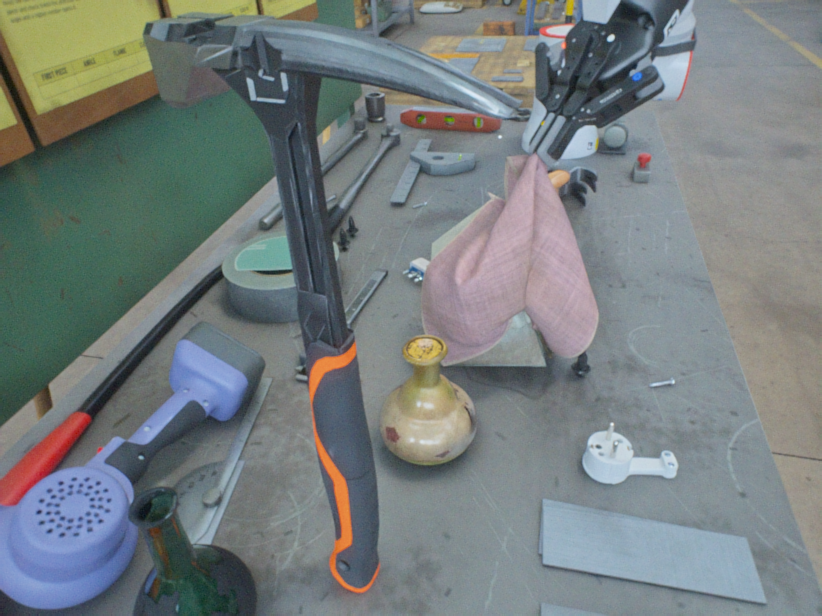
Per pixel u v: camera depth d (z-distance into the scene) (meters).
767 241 2.585
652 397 0.575
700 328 0.663
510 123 1.292
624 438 0.499
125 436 0.561
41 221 0.568
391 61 0.195
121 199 0.669
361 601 0.419
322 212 0.254
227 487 0.504
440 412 0.487
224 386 0.529
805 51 5.347
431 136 1.243
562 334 0.551
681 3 0.458
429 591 0.423
